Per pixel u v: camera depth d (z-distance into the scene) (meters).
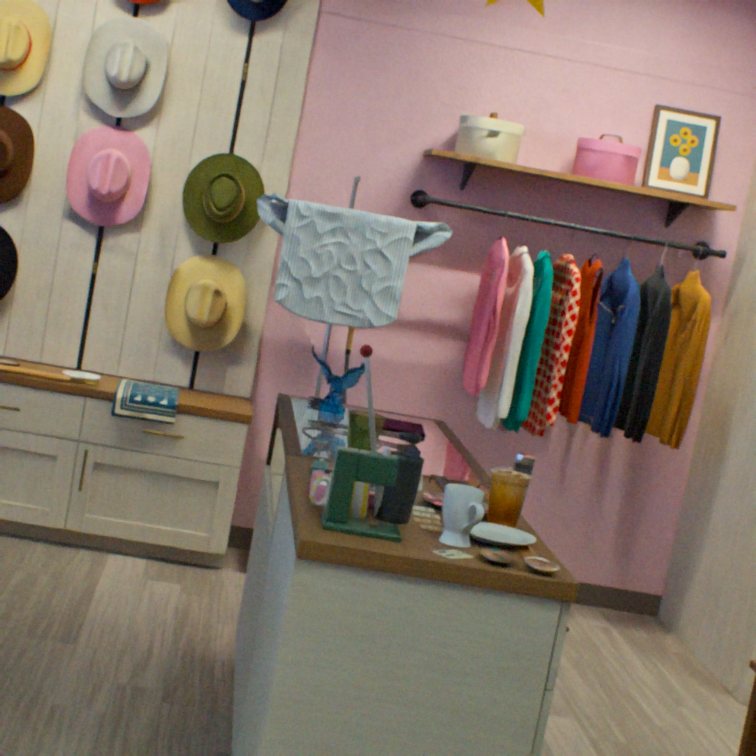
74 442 5.927
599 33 6.288
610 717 5.080
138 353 6.325
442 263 6.379
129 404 5.887
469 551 3.014
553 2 6.257
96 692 4.418
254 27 6.177
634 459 6.548
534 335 5.902
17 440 5.911
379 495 3.013
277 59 6.200
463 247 6.376
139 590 5.569
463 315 6.415
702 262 6.451
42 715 4.161
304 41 6.197
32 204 6.215
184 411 5.933
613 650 5.948
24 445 5.916
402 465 3.124
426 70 6.267
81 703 4.307
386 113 6.280
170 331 6.273
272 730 2.916
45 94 6.159
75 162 6.167
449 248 6.373
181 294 6.272
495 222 6.370
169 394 6.097
